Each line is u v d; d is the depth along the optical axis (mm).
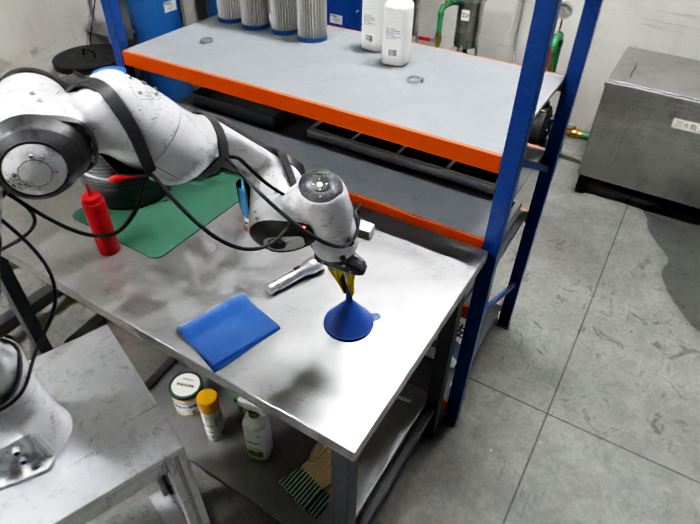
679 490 1827
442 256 1444
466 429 2009
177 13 3436
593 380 2181
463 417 2049
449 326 1597
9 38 3035
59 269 1394
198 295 1325
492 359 2262
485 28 3685
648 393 2133
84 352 1166
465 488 1835
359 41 1926
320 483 1614
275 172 934
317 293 1334
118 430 1023
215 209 1594
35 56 3200
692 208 3115
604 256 2777
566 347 2313
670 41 3148
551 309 2486
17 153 595
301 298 1320
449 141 1369
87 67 3040
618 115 2860
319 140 1903
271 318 1269
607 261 2747
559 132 1792
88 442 1003
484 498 1809
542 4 1076
